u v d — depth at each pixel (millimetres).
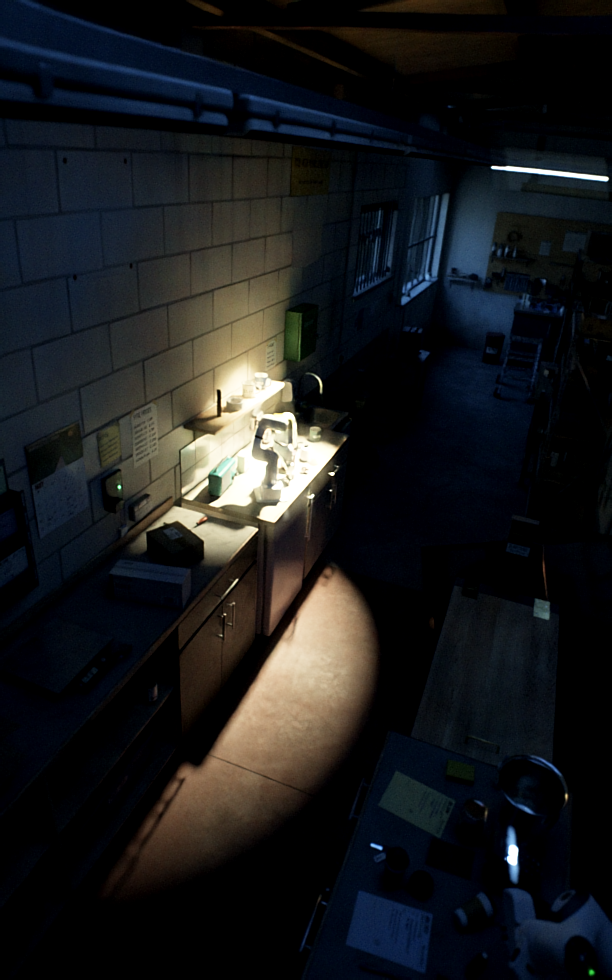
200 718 3183
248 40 3176
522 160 7932
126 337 2797
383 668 3731
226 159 3253
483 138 9149
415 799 1979
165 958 2299
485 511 5521
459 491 5823
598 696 3655
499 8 2747
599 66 5177
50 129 2121
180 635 2741
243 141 3376
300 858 2686
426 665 3781
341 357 5808
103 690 2305
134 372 2911
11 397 2246
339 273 5393
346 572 4553
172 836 2729
